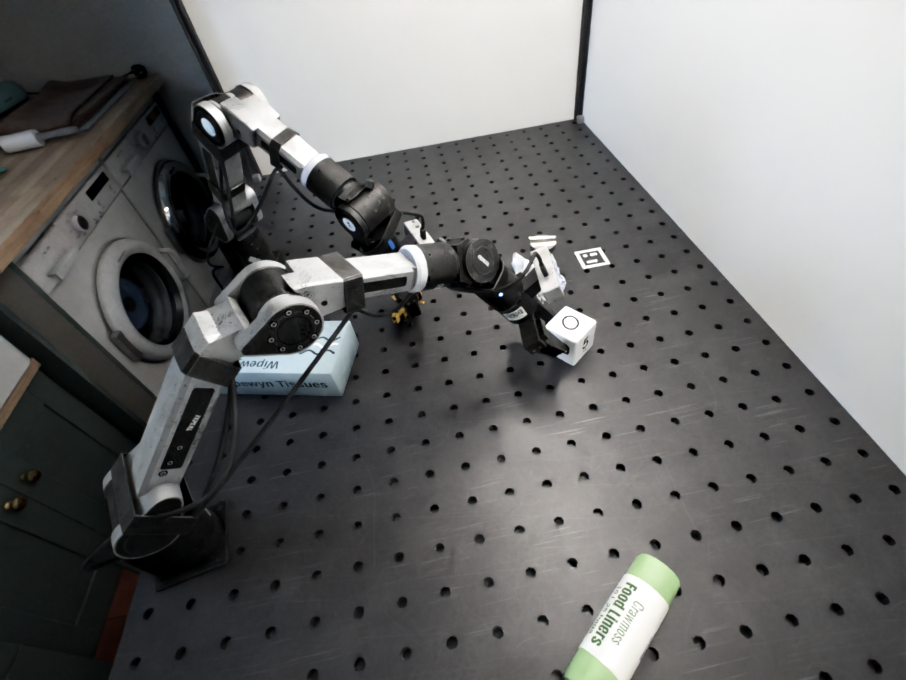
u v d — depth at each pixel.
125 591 1.380
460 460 0.638
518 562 0.541
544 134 1.304
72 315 1.306
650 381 0.696
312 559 0.567
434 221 1.056
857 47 0.517
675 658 0.464
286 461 0.665
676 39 0.834
